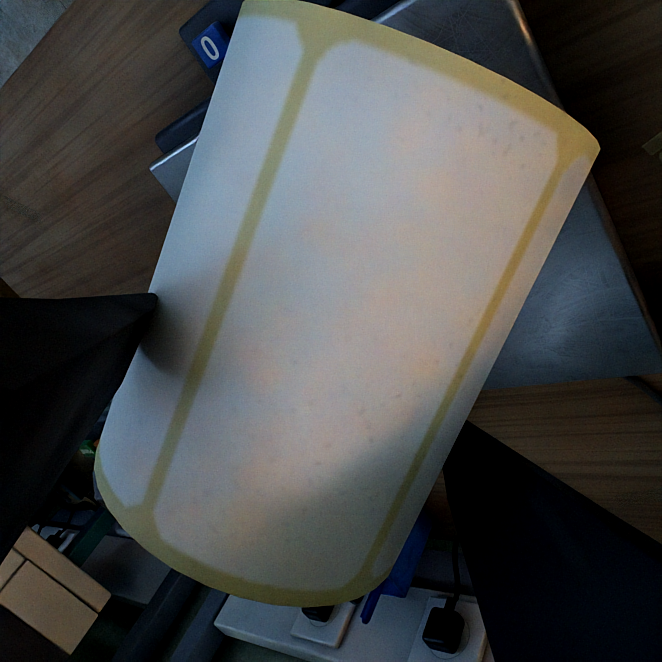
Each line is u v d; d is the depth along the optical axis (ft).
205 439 0.357
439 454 0.403
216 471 0.357
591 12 1.002
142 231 1.969
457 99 0.298
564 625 0.330
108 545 4.069
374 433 0.354
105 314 0.282
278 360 0.337
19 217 2.252
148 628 3.140
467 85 0.297
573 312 1.240
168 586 3.307
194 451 0.360
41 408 0.196
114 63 1.539
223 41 1.206
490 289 0.349
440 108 0.299
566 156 0.336
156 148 1.679
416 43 0.293
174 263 0.377
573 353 1.313
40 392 0.185
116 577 3.703
